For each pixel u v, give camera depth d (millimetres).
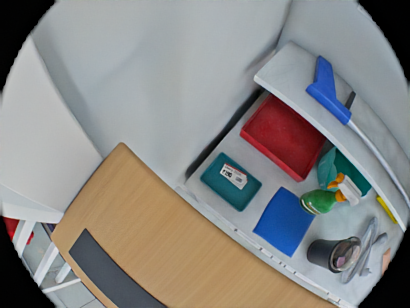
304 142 590
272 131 600
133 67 154
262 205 534
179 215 97
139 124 225
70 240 89
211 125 483
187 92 272
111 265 86
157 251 91
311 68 399
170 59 189
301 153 578
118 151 107
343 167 562
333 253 385
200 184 552
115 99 163
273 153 578
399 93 259
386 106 323
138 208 98
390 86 274
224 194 541
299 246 492
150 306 79
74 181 92
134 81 169
